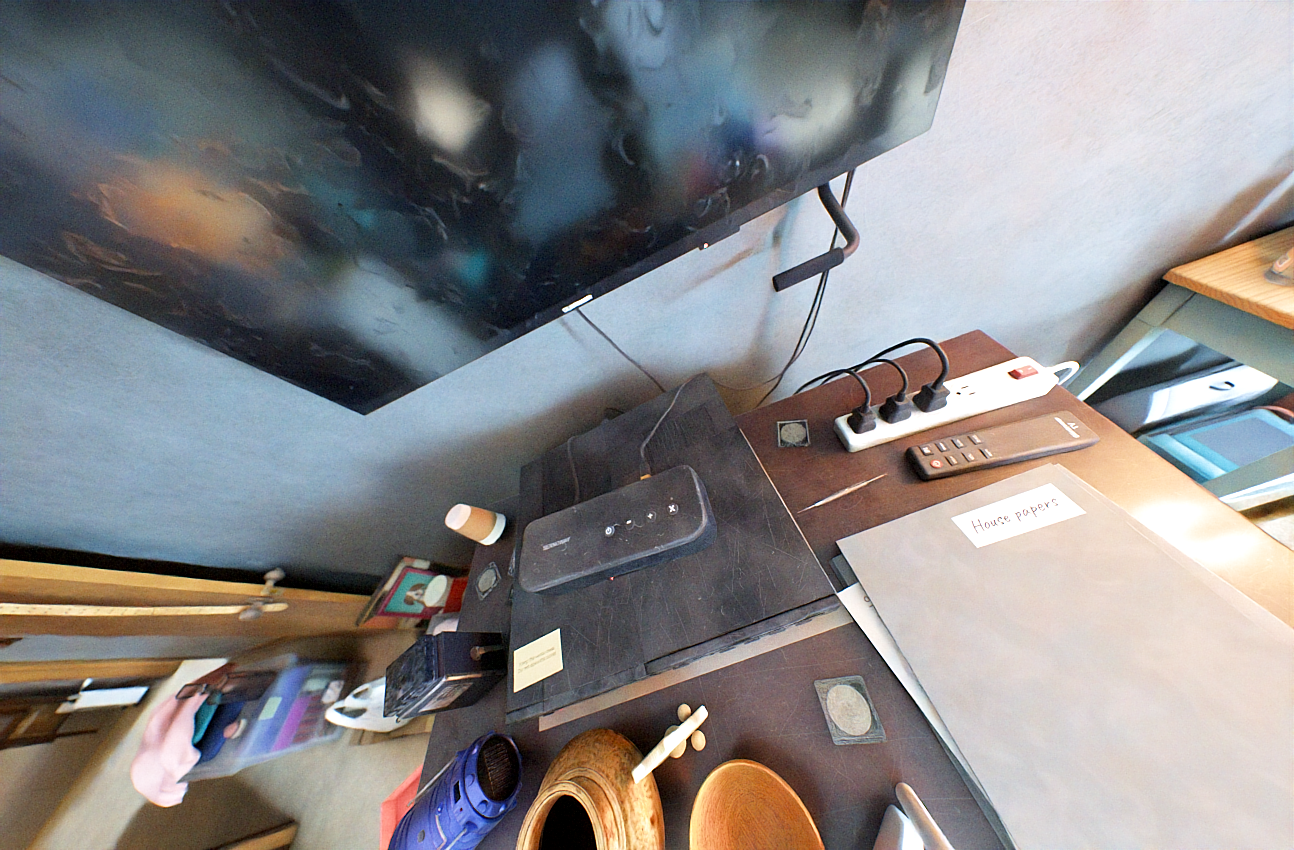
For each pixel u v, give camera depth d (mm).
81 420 598
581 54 272
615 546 371
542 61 272
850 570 367
